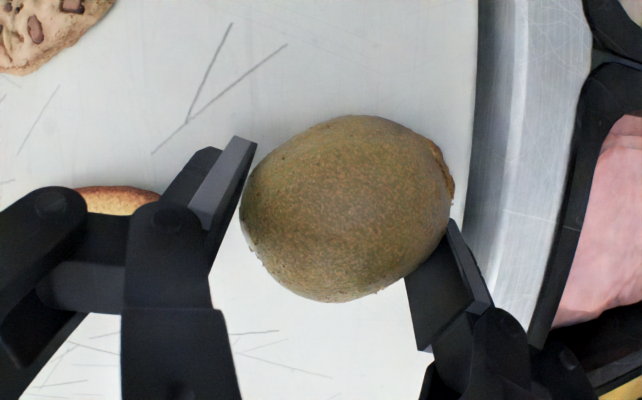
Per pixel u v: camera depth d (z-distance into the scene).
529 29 0.087
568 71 0.092
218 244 0.076
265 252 0.081
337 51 0.099
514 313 0.124
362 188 0.071
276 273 0.083
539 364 0.065
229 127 0.104
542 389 0.062
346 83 0.103
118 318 0.124
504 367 0.056
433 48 0.101
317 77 0.101
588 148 0.099
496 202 0.111
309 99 0.103
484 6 0.103
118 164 0.104
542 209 0.108
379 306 0.132
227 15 0.092
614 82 0.091
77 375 0.134
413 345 0.142
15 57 0.077
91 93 0.095
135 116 0.099
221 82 0.099
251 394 0.144
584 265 0.159
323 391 0.147
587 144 0.098
